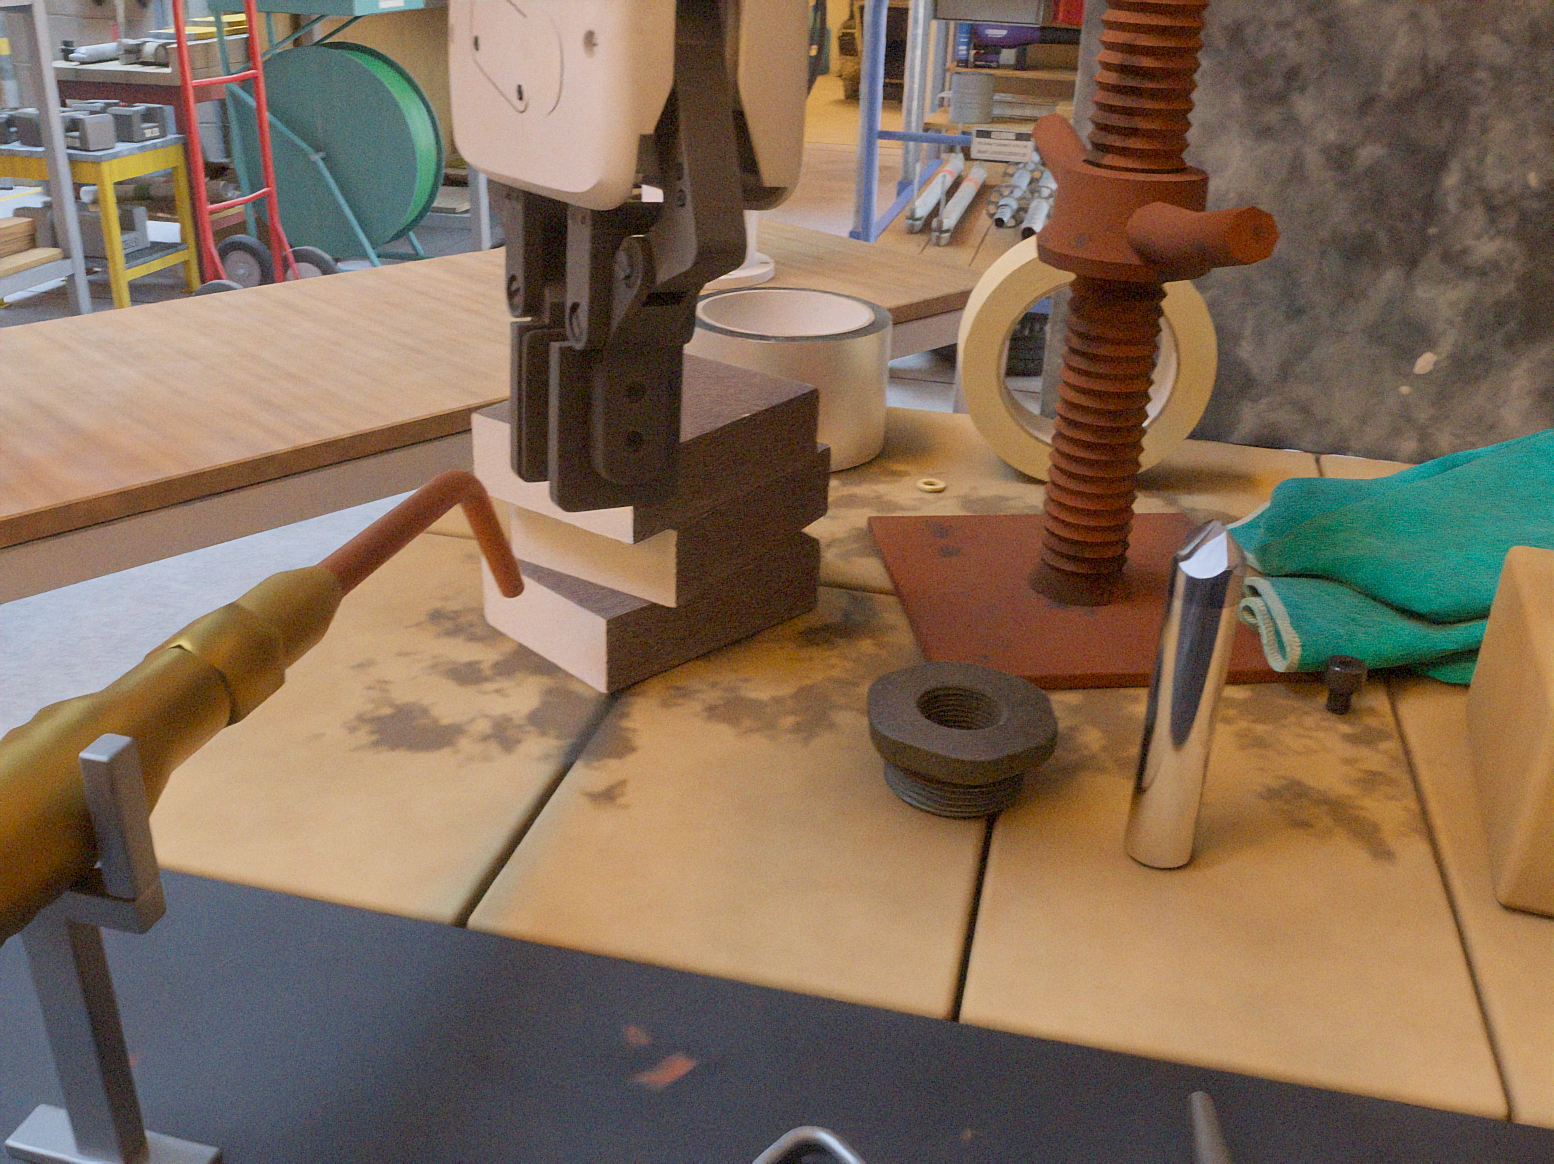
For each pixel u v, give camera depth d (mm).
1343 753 456
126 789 246
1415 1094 323
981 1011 343
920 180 4645
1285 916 380
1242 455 711
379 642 501
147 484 746
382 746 440
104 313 1036
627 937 364
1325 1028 341
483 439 470
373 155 3952
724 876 388
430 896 375
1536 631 398
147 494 747
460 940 359
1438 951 368
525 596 492
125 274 3900
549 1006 339
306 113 3946
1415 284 683
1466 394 698
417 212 4151
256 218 5193
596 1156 299
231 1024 329
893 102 8950
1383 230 676
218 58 4174
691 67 285
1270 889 390
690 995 344
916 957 361
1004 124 5201
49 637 2263
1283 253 691
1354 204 675
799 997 345
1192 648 366
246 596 314
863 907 378
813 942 365
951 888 387
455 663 487
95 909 256
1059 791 431
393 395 887
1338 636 489
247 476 785
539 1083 317
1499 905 388
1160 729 379
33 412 838
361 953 353
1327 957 365
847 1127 308
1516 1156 306
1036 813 420
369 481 844
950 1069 325
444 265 1201
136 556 756
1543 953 369
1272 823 419
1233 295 705
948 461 685
